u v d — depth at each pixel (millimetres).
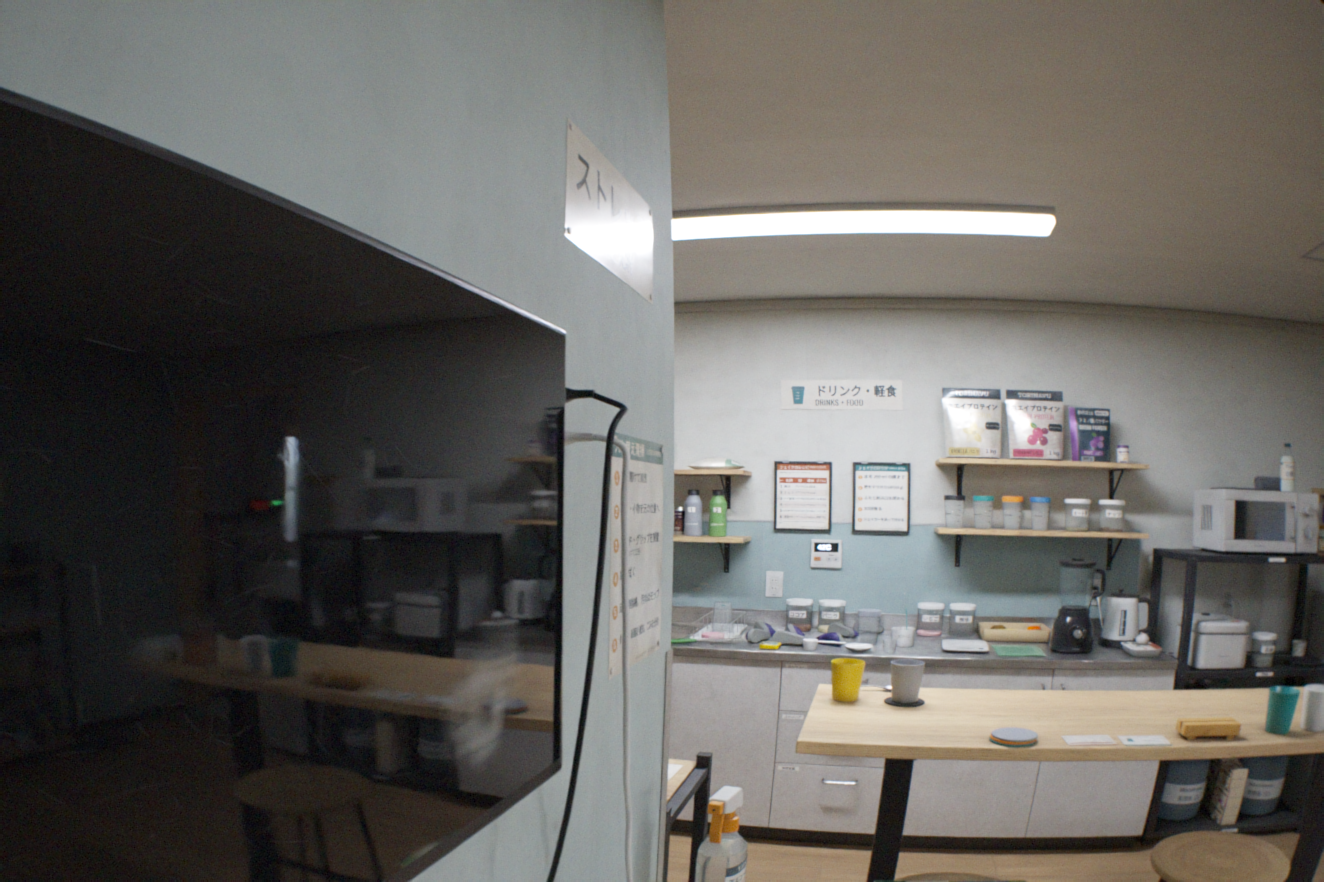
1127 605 2638
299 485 319
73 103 240
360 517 360
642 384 979
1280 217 1570
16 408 192
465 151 547
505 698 506
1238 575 2709
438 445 422
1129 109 1254
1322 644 2407
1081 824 2465
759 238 2524
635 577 970
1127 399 2858
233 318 276
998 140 1560
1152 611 2645
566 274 742
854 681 1703
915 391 3171
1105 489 2917
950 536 3154
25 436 196
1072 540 2977
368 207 445
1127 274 2416
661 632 1093
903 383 3185
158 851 240
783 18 1164
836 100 1483
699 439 3485
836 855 2744
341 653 348
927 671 2660
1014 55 1158
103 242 213
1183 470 2786
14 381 190
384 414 374
